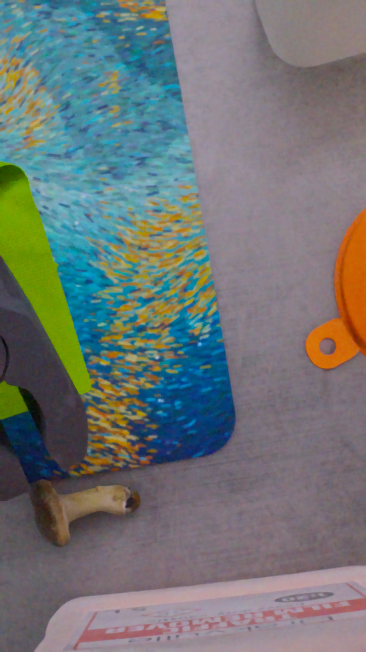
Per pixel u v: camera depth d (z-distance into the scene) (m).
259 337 0.614
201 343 0.611
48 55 0.633
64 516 0.575
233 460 0.605
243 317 0.616
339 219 0.623
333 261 0.619
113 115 0.628
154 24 0.635
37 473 0.602
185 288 0.615
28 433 0.605
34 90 0.630
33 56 0.633
